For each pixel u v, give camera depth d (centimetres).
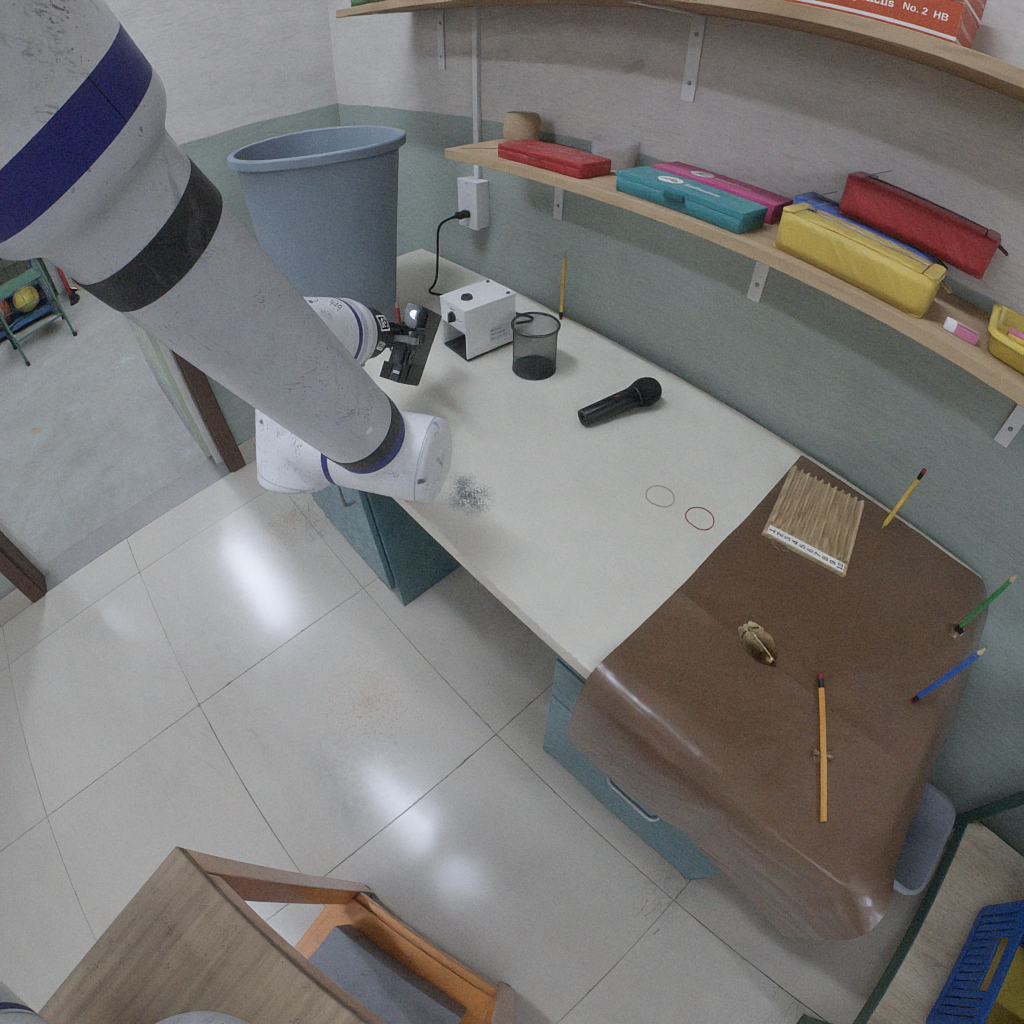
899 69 45.4
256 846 104.5
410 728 128.2
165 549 159.4
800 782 52.3
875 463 80.8
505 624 149.5
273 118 120.3
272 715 127.0
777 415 91.4
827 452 87.2
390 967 74.1
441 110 105.6
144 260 19.5
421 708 132.0
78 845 95.3
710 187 64.9
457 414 91.0
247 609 147.3
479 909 100.5
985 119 41.7
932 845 81.3
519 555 72.3
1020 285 49.6
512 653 143.7
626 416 92.4
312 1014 33.7
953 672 50.9
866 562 73.1
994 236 45.0
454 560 157.3
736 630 65.5
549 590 68.8
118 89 13.0
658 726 57.0
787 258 56.4
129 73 13.2
